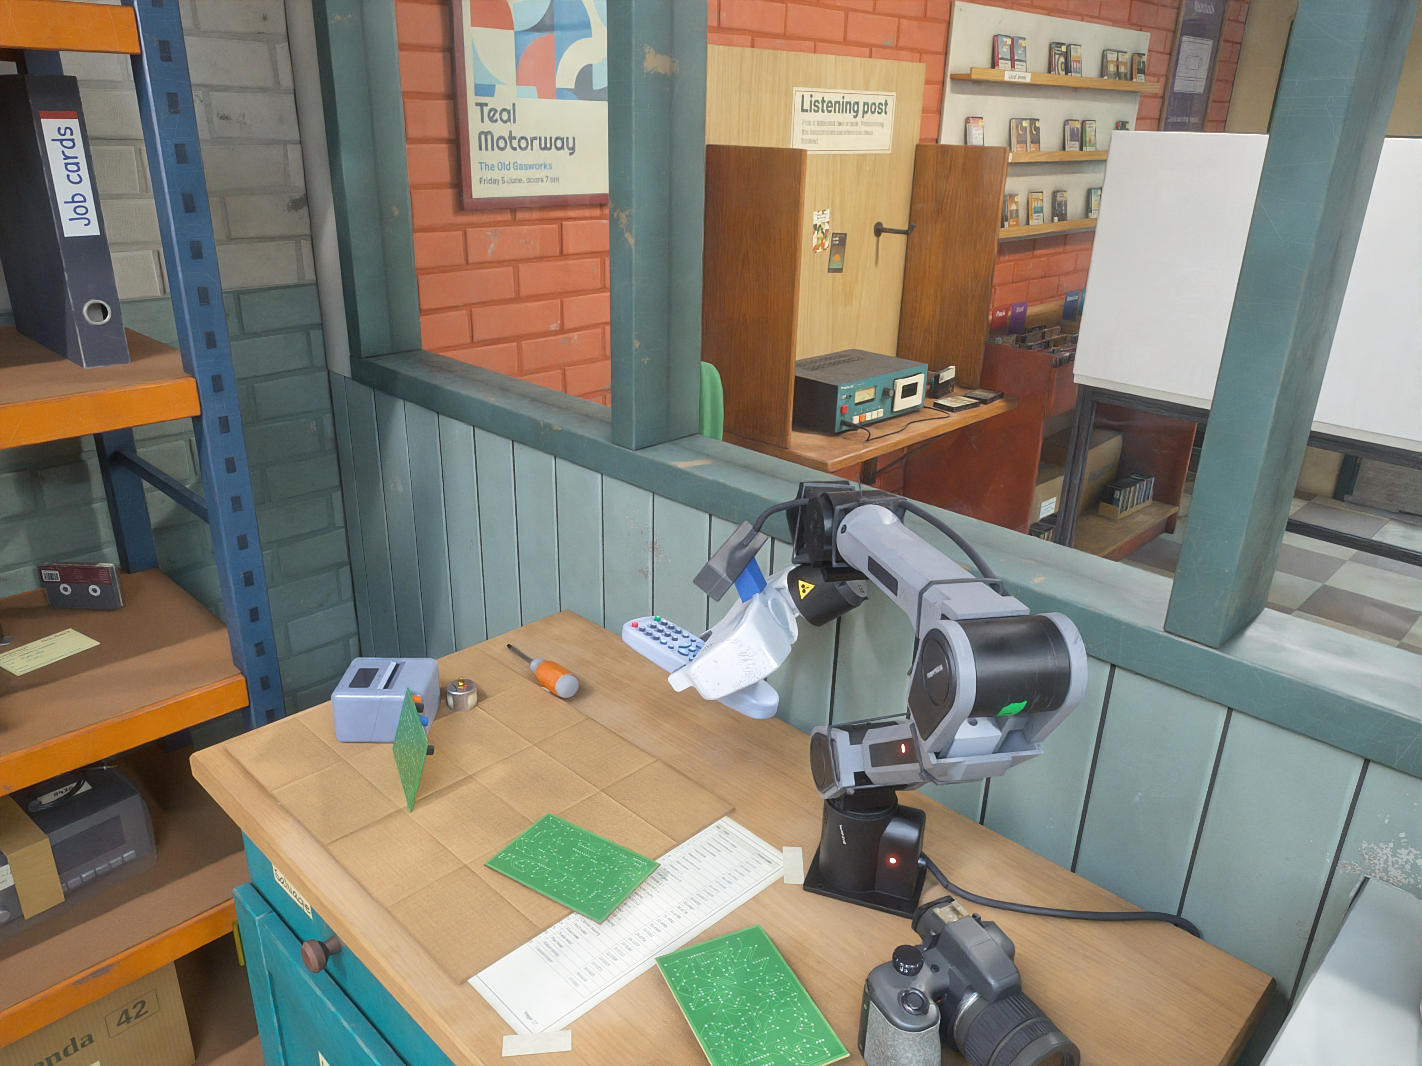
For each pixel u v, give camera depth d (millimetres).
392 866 924
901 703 1076
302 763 1065
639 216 1167
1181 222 2307
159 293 1587
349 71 1552
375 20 1559
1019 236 3374
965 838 984
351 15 1532
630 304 1202
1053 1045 686
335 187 1617
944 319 2896
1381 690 766
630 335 1216
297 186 1690
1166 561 3768
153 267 1570
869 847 886
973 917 775
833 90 2521
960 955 737
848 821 880
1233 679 814
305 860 935
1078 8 3269
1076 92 3376
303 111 1641
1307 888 824
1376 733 750
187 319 1153
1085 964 840
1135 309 2428
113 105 1472
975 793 1037
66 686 1288
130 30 1036
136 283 1559
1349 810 788
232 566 1269
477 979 811
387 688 1094
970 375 2883
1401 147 1985
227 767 1064
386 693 1079
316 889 903
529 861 914
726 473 1196
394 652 1917
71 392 1104
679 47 1140
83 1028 1399
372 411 1736
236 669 1336
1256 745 823
